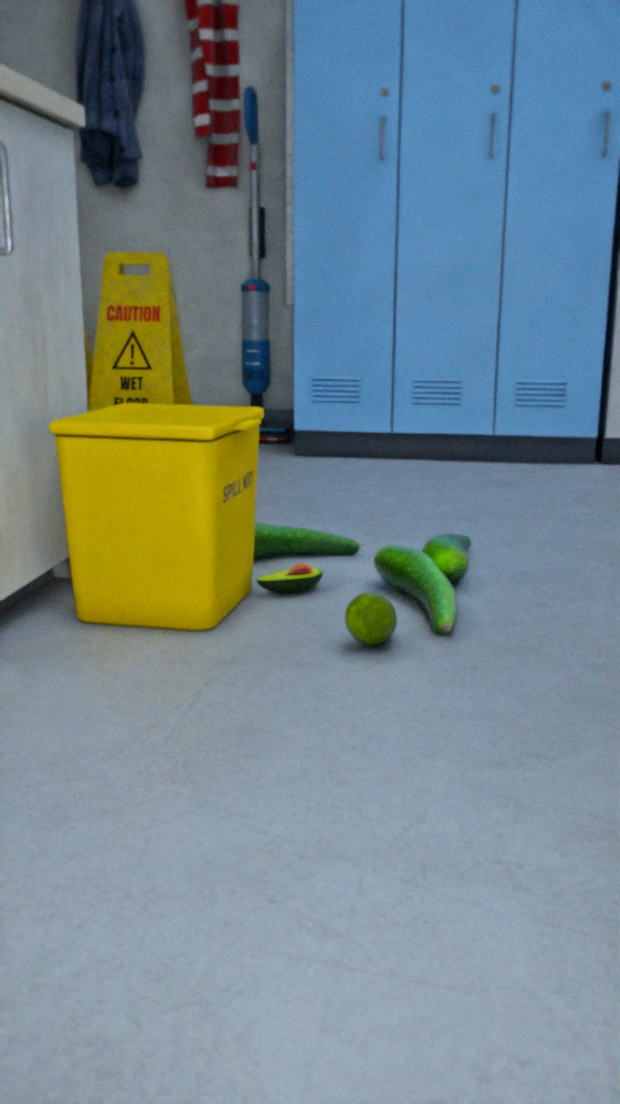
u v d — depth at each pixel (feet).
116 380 10.655
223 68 10.656
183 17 10.708
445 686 4.080
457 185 9.163
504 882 2.713
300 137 9.261
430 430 9.727
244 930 2.499
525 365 9.453
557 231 9.133
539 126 8.949
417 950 2.428
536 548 6.371
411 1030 2.166
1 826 2.983
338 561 6.019
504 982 2.319
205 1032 2.156
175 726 3.681
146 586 4.709
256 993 2.275
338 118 9.174
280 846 2.880
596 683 4.126
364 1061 2.078
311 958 2.396
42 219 4.767
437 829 2.979
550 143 8.969
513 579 5.657
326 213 9.386
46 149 4.784
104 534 4.680
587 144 8.928
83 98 10.492
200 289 11.363
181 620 4.719
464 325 9.447
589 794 3.199
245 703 3.893
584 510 7.540
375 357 9.637
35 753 3.458
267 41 10.643
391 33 8.945
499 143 9.029
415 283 9.420
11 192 4.438
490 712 3.826
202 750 3.487
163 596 4.705
